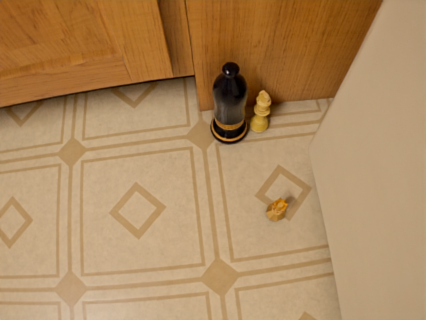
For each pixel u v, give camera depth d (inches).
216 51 16.43
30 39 12.52
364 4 13.97
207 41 15.64
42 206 19.66
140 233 18.96
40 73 14.66
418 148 6.92
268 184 19.92
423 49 6.14
